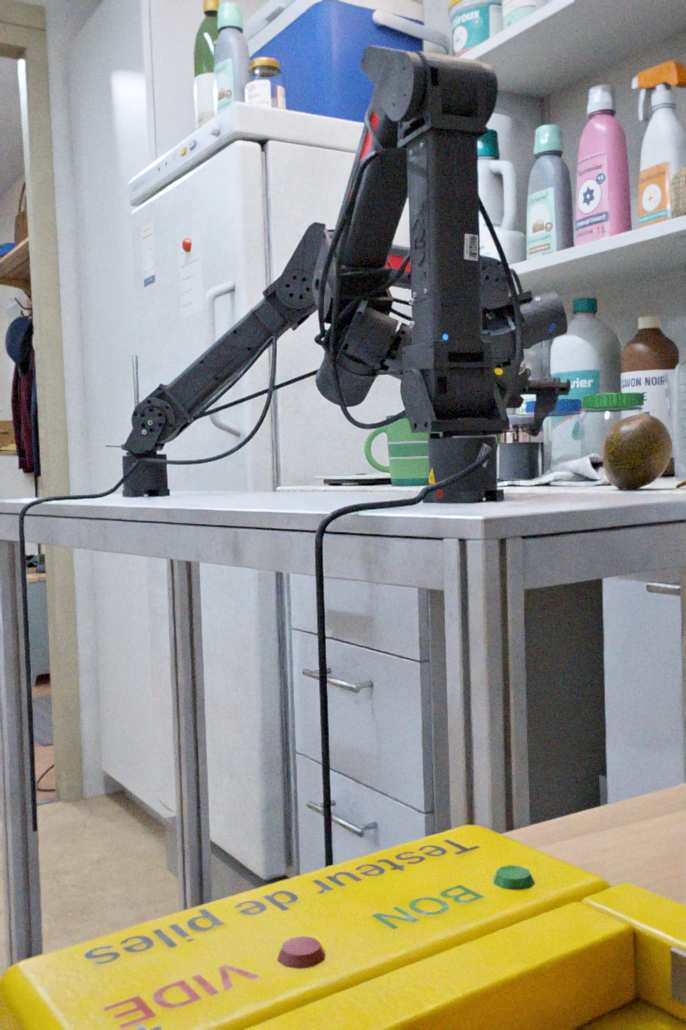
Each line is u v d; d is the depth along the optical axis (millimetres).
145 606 2458
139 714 2537
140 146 2312
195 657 1617
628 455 1070
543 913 121
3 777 1456
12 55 2738
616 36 1672
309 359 1844
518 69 1795
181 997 105
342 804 1690
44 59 2725
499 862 136
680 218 1388
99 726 2864
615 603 1138
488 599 678
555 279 1735
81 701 2835
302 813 1815
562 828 194
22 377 5096
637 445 1064
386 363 1063
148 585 2259
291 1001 104
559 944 113
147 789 2515
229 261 1807
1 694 1440
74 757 2820
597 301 1865
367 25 1994
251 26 2196
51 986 108
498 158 1911
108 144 2495
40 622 4342
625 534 771
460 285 899
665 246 1491
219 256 1842
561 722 1618
